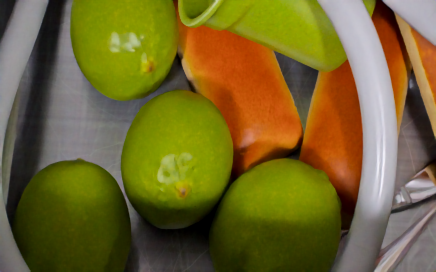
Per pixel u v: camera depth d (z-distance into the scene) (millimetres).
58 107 530
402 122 524
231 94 502
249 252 442
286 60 538
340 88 499
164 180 448
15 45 495
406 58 513
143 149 453
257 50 513
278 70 517
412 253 497
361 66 447
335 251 457
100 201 454
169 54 497
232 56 509
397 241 496
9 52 491
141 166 452
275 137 502
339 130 487
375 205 454
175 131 449
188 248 500
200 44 515
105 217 453
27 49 501
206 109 463
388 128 452
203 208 460
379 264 491
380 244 458
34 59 540
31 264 443
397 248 494
